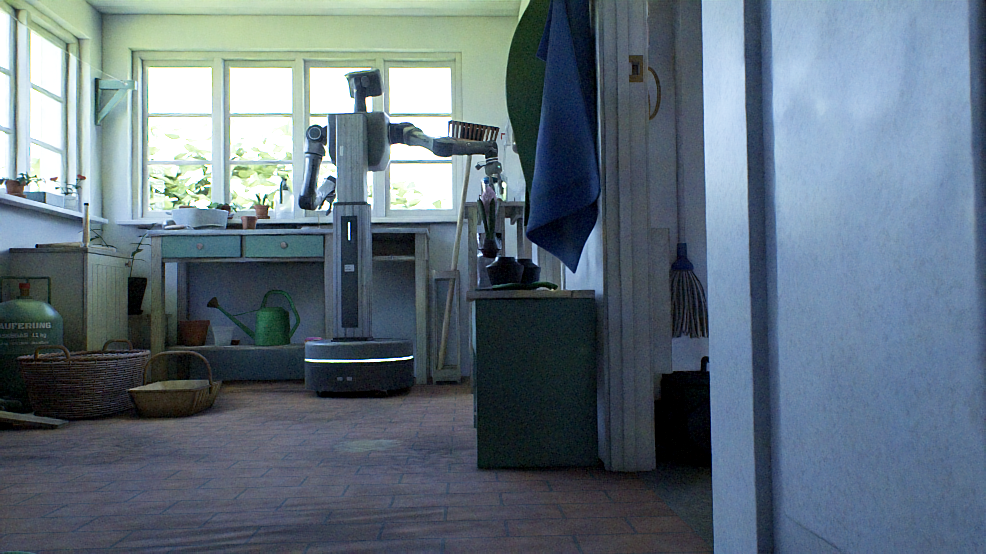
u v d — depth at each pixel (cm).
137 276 482.6
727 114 65.4
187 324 449.7
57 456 232.2
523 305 207.1
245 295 485.0
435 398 368.4
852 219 46.0
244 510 165.3
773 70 57.3
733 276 64.3
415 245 442.9
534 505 165.8
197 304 483.6
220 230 436.4
